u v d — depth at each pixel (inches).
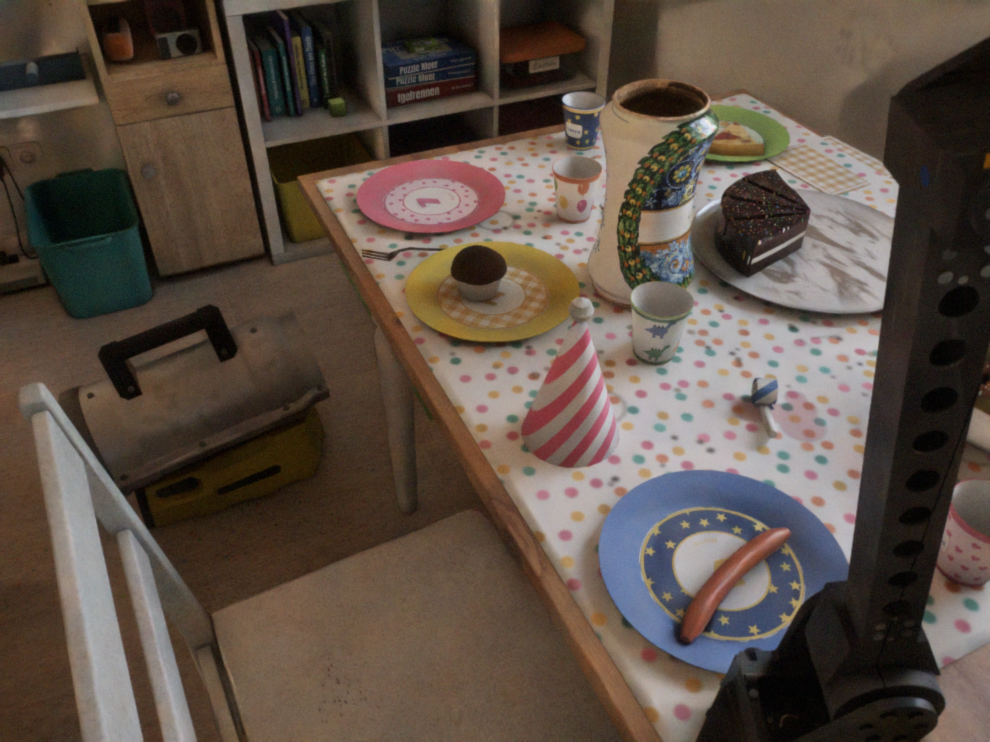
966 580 30.20
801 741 21.01
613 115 38.06
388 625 42.42
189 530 69.53
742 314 43.02
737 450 35.66
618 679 27.69
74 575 25.13
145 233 104.97
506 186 53.22
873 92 77.52
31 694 58.51
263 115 94.88
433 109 96.72
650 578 30.63
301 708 39.06
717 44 95.32
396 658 41.03
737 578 29.89
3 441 77.24
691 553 31.49
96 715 21.82
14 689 58.78
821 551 31.14
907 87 13.25
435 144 113.77
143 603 32.85
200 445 63.88
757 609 29.65
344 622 42.54
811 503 33.45
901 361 14.39
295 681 40.08
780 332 41.89
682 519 32.73
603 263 42.45
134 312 92.41
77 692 22.32
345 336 89.36
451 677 40.28
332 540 68.82
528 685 39.99
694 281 45.26
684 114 40.46
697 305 43.59
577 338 32.61
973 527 31.25
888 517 16.68
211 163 88.99
